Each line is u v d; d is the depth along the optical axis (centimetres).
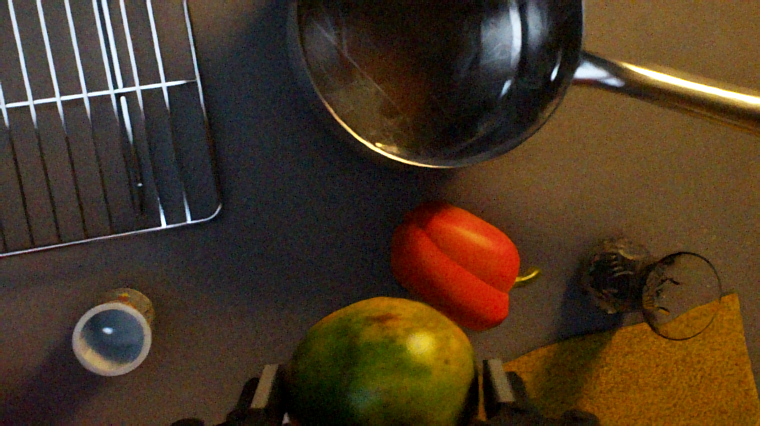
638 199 57.2
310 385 27.5
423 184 53.3
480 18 52.6
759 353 60.8
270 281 51.4
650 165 57.2
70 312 48.6
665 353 58.3
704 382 59.4
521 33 53.2
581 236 56.4
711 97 46.6
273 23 50.0
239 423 24.5
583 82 46.8
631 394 58.1
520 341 56.0
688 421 59.4
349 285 52.7
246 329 51.3
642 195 57.2
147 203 49.2
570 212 56.0
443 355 27.8
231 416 25.0
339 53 50.6
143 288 49.5
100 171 46.3
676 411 59.1
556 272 56.2
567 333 56.8
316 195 51.6
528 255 55.5
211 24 49.1
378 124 51.7
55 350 48.6
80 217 48.3
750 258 59.9
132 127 48.5
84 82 45.7
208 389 51.1
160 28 48.4
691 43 57.1
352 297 52.8
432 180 53.4
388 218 52.9
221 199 48.1
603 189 56.5
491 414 27.0
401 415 26.7
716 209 58.8
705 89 46.6
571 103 55.3
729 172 58.8
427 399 27.0
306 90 47.1
